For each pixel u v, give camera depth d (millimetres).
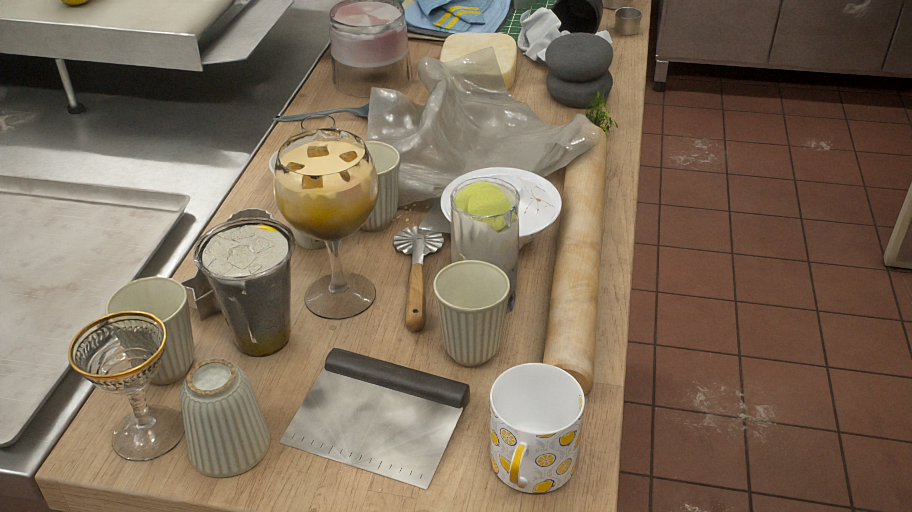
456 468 809
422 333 945
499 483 795
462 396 847
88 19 1247
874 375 2109
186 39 1203
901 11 2832
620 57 1434
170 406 871
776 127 2979
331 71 1409
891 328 2230
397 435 832
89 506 822
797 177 2749
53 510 899
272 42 1491
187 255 1054
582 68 1258
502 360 913
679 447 1949
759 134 2947
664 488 1867
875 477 1885
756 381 2097
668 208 2633
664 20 3012
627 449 1946
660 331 2230
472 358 886
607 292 993
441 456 813
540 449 743
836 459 1921
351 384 876
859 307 2291
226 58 1224
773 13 2906
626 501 1843
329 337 942
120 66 1429
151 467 815
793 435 1972
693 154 2859
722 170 2785
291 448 829
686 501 1841
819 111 3055
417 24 1497
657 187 2719
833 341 2197
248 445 798
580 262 957
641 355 2167
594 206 1042
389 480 799
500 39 1420
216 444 781
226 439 780
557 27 1399
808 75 3255
